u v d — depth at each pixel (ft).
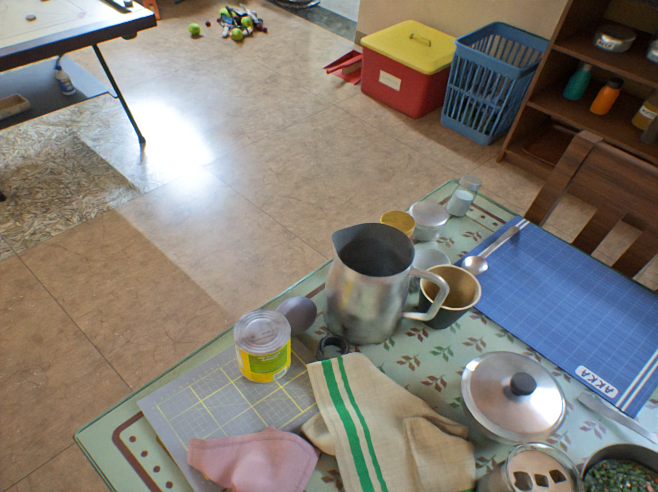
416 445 2.184
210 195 6.754
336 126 7.991
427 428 2.212
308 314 2.477
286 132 7.814
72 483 4.250
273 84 8.756
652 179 2.759
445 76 7.857
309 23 10.464
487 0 7.592
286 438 2.110
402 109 8.262
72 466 4.342
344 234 2.308
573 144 2.962
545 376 2.218
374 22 9.334
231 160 7.280
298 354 2.490
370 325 2.379
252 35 9.969
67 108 7.957
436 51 7.762
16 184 6.709
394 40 7.944
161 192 6.745
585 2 5.857
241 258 6.030
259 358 2.151
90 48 9.293
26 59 5.149
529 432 2.045
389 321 2.408
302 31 10.198
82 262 5.867
